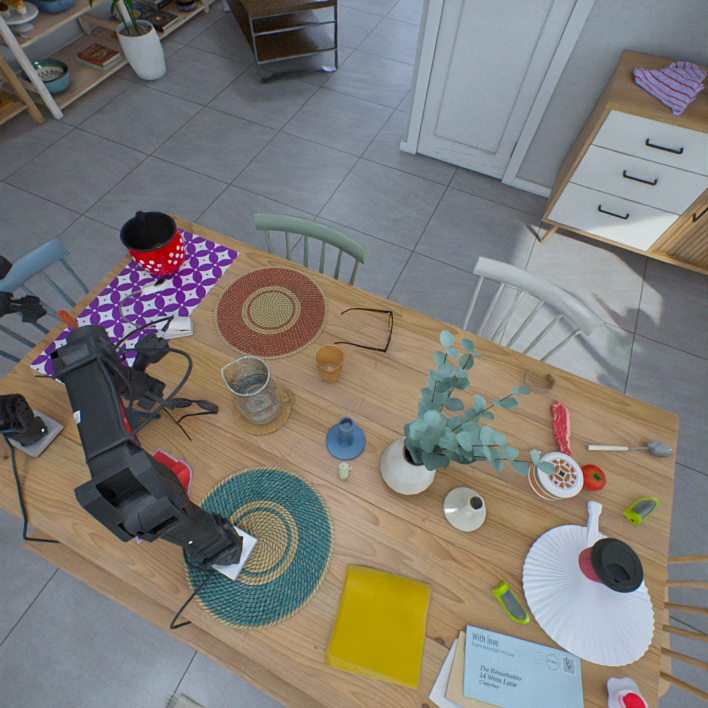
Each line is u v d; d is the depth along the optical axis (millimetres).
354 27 3462
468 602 842
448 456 689
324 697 765
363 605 831
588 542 889
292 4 2697
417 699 766
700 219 1866
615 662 795
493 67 2103
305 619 821
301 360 1100
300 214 2399
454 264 2244
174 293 1193
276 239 2301
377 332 1147
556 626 818
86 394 562
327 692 768
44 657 1388
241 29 3082
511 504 935
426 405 675
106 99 2891
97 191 2452
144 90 2955
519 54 2012
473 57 2106
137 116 2809
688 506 1664
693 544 1597
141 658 1389
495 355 1120
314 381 1071
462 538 899
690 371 1961
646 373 1950
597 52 1878
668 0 1664
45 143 2647
